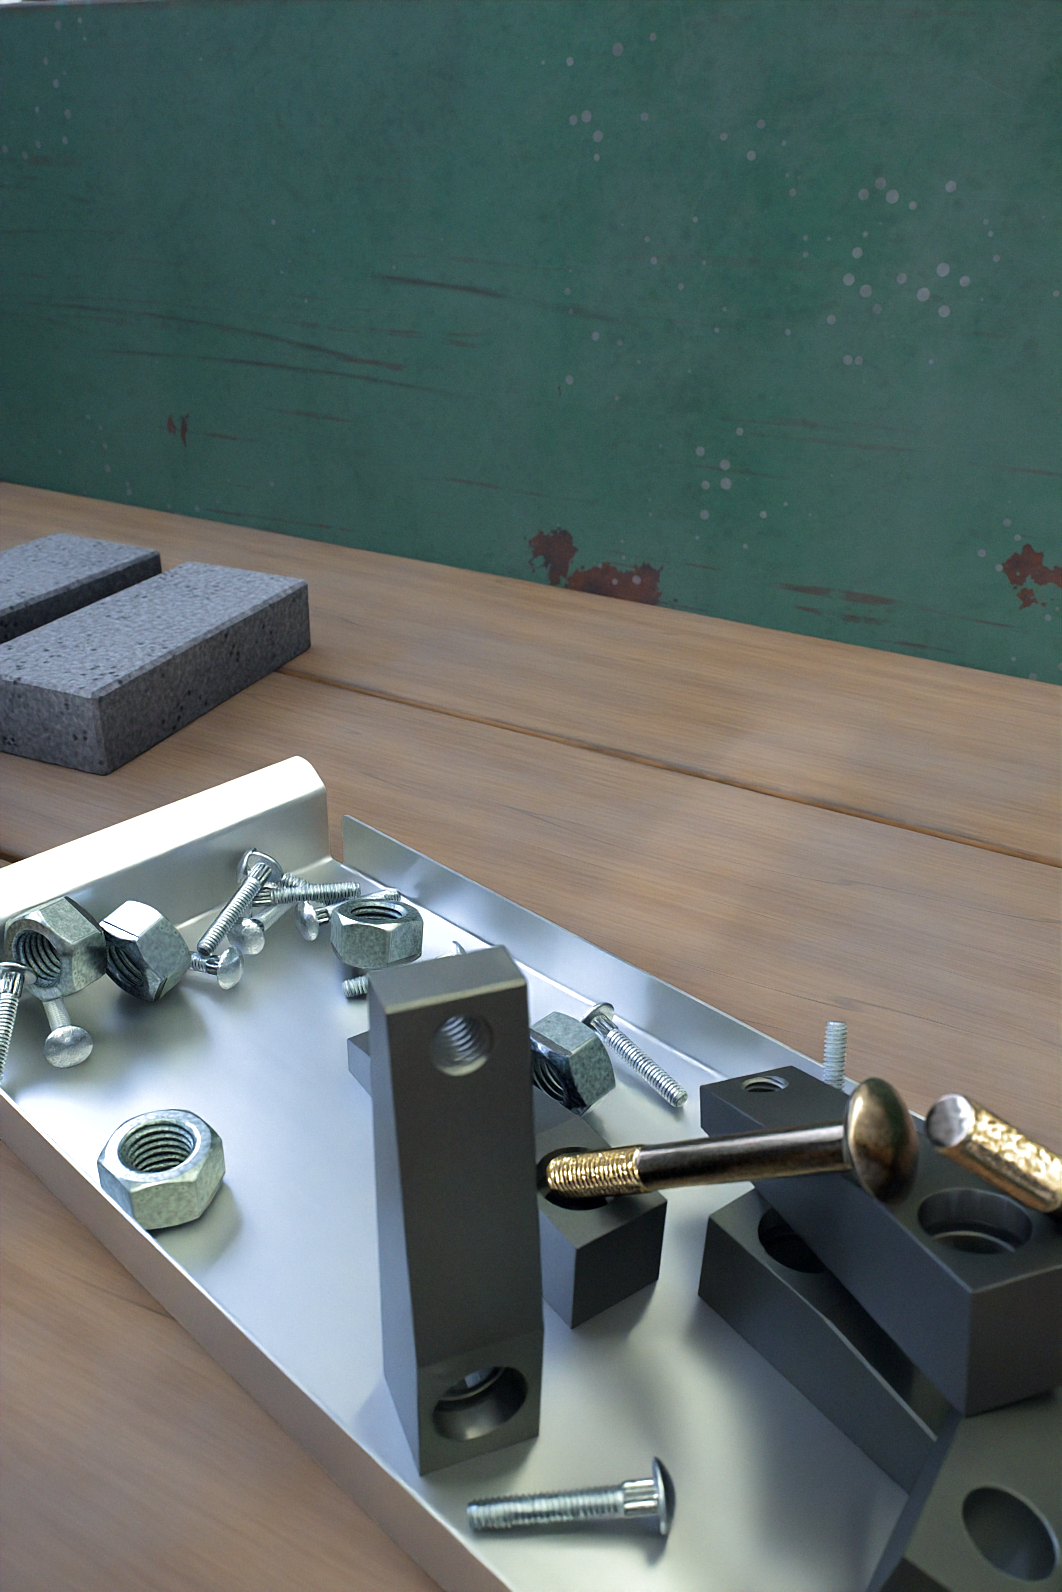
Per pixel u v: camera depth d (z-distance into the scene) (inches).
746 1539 10.07
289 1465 10.59
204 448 35.85
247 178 31.62
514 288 29.46
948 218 24.56
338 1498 10.34
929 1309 9.29
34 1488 10.31
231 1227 12.86
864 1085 9.87
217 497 36.36
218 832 17.70
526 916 16.74
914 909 18.78
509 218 28.82
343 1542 10.00
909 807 21.72
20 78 33.65
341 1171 13.61
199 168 32.16
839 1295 10.96
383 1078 9.27
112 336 35.78
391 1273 10.20
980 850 20.44
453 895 17.70
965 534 26.89
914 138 24.27
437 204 29.51
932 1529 8.14
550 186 28.06
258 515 35.91
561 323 29.27
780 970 17.29
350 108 29.54
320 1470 10.55
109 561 27.66
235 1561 9.83
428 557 33.73
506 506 31.96
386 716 24.48
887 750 23.77
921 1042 15.96
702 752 23.45
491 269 29.54
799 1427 11.00
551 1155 12.48
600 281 28.42
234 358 34.08
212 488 36.31
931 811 21.61
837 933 18.15
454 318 30.51
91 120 33.12
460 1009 9.07
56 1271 12.33
